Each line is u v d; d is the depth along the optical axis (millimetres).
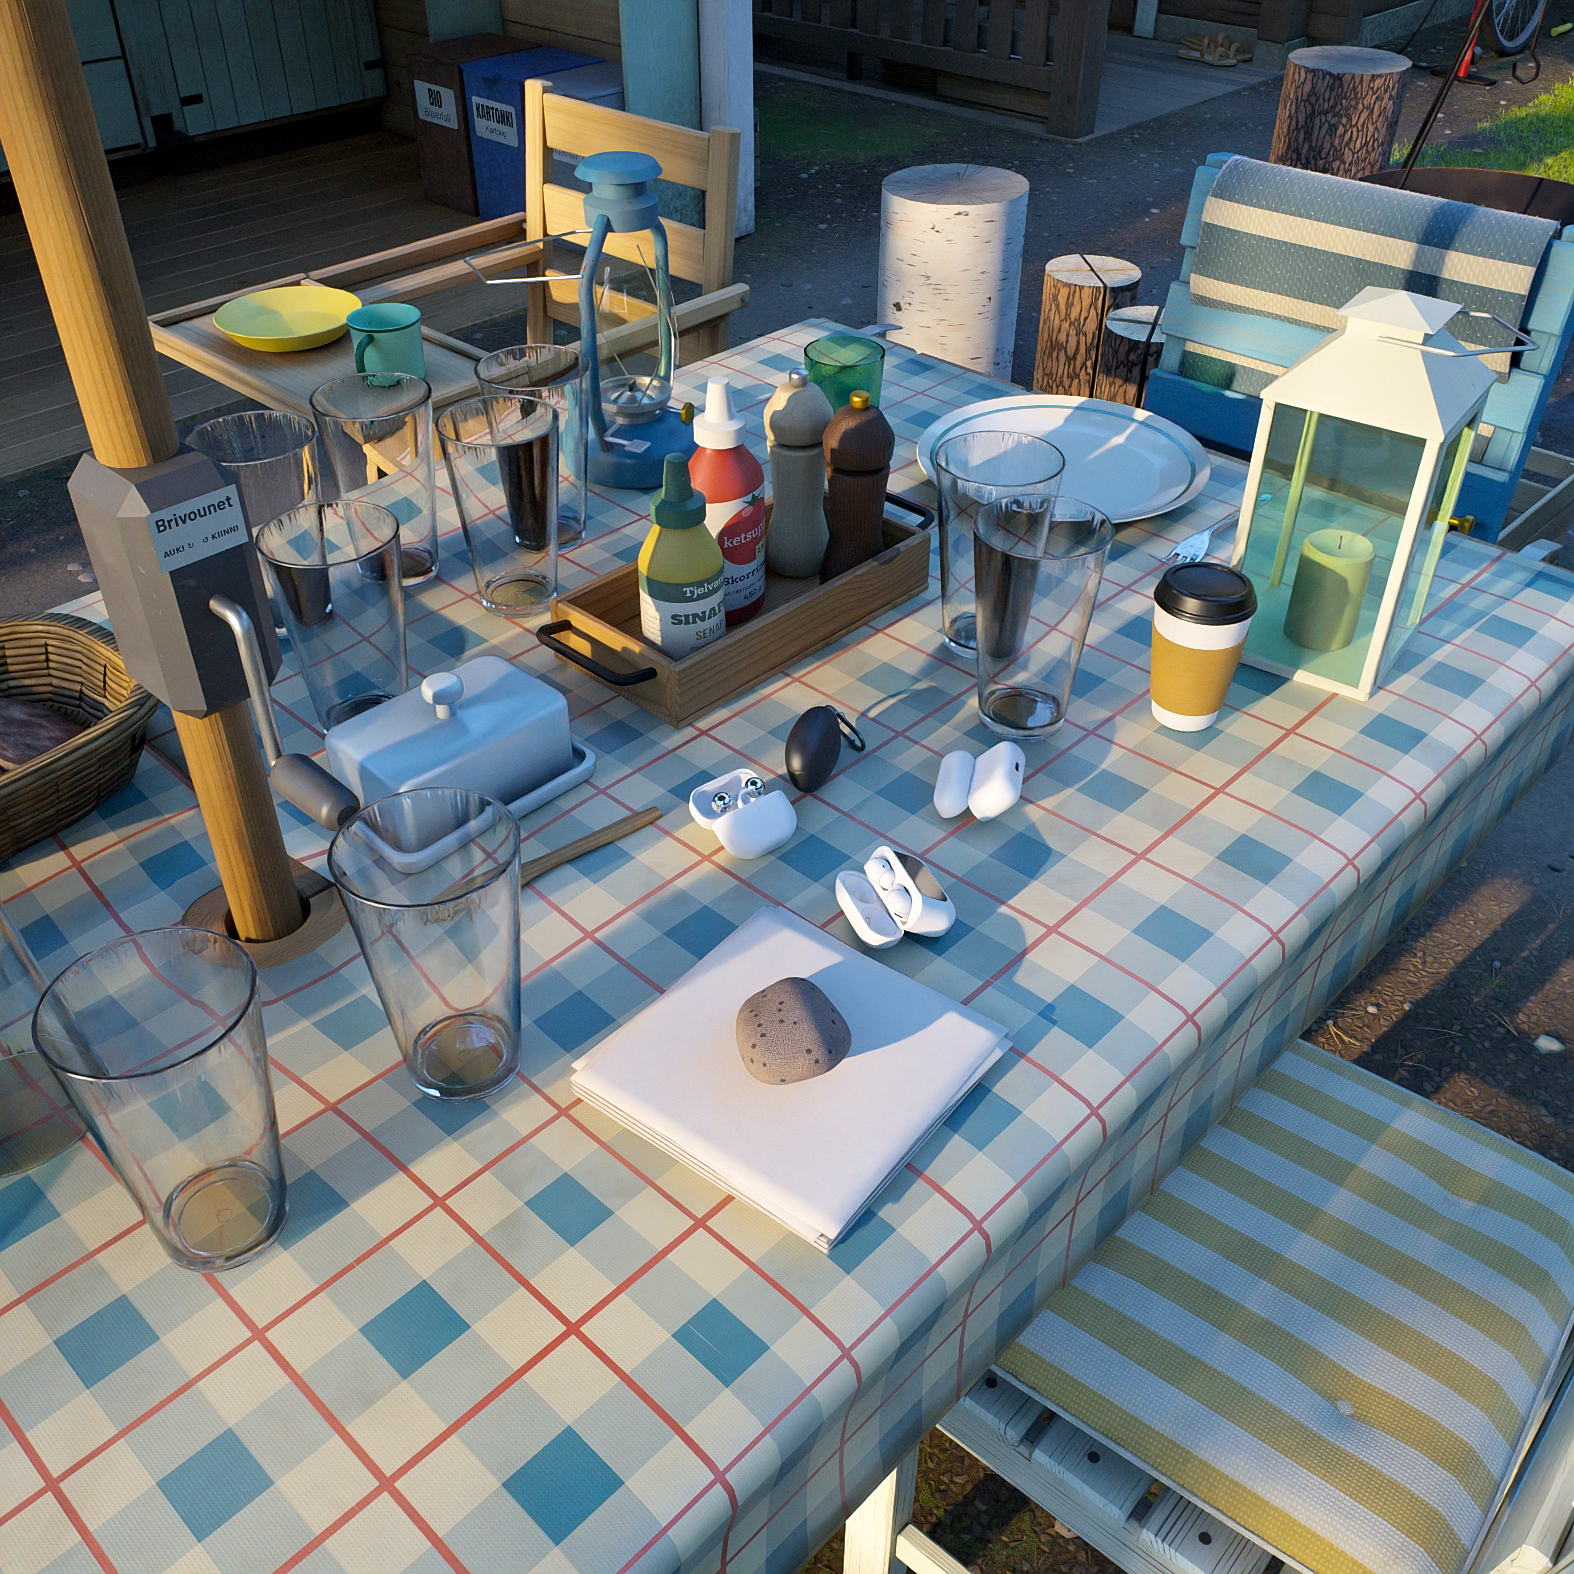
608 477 1326
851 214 4383
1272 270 1627
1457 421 955
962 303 3105
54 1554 594
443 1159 749
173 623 720
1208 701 1013
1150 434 1381
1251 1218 1003
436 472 1353
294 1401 645
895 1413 753
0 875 920
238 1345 667
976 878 915
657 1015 804
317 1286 691
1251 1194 1018
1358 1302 953
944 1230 715
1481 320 1503
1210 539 1258
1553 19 6560
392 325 1500
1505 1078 1766
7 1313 681
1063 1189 776
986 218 3010
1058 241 4188
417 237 4215
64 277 645
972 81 5292
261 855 847
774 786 990
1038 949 863
